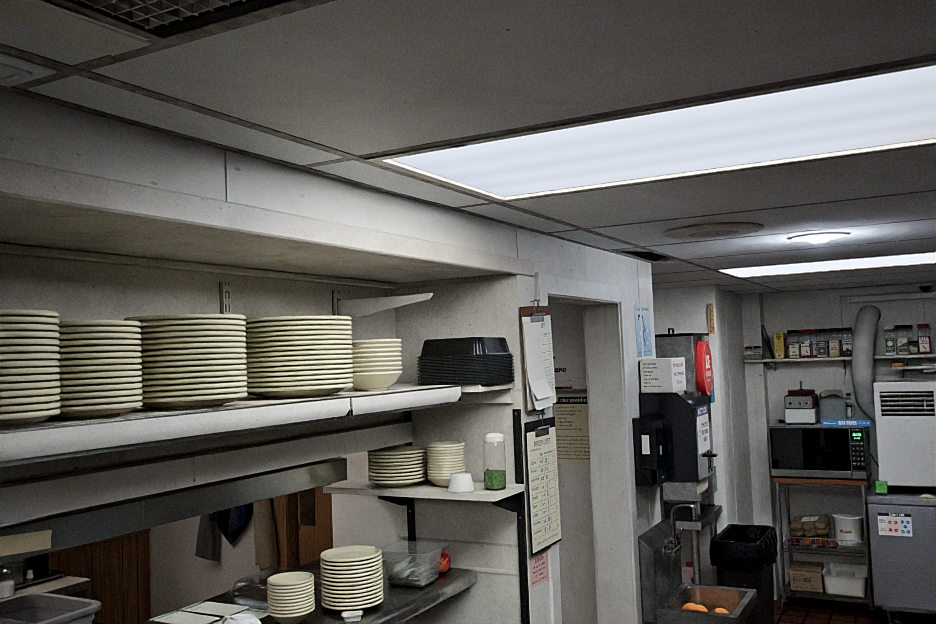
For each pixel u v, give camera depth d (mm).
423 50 1062
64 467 1684
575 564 3794
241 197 1557
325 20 967
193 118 1334
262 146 1521
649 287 3815
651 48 1080
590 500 3770
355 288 2601
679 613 3334
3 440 1212
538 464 2592
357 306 2459
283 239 1661
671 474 3497
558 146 1629
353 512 2840
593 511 3443
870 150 1734
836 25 1032
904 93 1367
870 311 5885
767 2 953
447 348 2432
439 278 2680
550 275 2787
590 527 3766
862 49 1129
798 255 3726
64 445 1298
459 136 1506
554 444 2711
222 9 936
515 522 2560
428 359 2451
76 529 1747
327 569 2230
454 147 1560
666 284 5175
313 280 2402
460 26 991
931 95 1385
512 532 2563
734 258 3779
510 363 2528
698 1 943
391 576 2469
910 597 5285
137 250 1778
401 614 2233
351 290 2583
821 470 5776
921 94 1377
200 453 1993
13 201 1192
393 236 1980
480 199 2126
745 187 2070
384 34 1010
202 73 1127
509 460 2575
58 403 1305
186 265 1988
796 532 6049
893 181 2072
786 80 1258
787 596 6292
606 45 1062
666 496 4995
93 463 1742
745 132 1578
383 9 942
